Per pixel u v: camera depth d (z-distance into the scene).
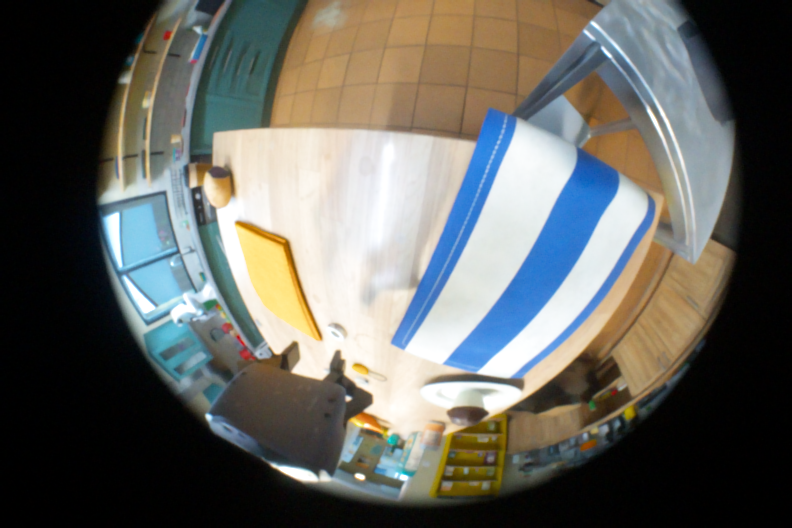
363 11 1.004
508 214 0.138
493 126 0.120
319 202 0.198
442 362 0.180
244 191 0.257
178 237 0.738
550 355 0.152
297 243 0.224
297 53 1.224
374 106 1.108
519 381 0.171
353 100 1.140
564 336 0.136
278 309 0.278
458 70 0.939
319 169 0.191
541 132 0.117
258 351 1.108
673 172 0.075
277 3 0.789
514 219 0.138
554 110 0.636
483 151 0.131
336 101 1.177
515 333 0.152
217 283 0.888
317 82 1.200
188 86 0.550
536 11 0.702
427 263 0.174
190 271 0.823
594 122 0.761
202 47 0.429
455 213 0.147
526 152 0.119
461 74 0.940
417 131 1.064
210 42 0.443
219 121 0.849
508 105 0.904
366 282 0.199
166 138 0.533
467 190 0.142
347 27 1.061
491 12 0.796
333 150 0.182
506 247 0.143
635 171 0.698
